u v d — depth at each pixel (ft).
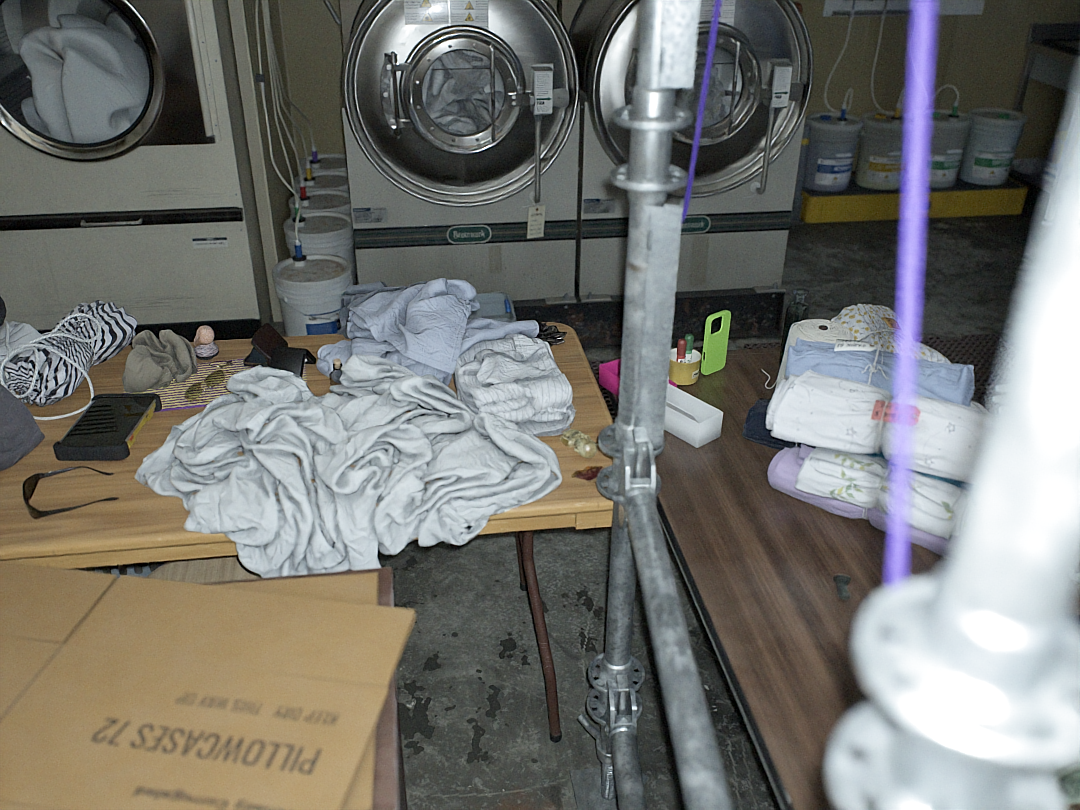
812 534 5.814
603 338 13.561
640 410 5.336
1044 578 1.347
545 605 8.837
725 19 11.591
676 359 7.371
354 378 6.420
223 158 11.862
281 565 5.747
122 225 11.953
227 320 12.924
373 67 11.315
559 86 11.757
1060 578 1.351
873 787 1.675
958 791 1.554
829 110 18.222
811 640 5.036
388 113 11.497
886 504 5.447
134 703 3.988
